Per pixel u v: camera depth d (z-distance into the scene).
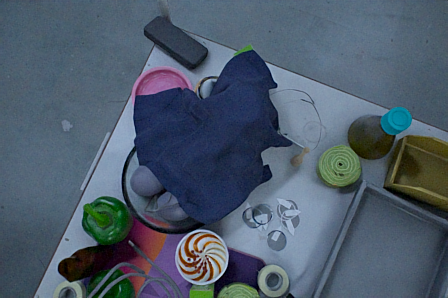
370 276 0.713
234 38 1.635
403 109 0.630
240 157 0.646
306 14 1.657
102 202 0.656
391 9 1.663
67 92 1.587
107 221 0.658
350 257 0.719
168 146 0.703
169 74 0.778
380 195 0.721
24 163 1.529
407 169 0.751
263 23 1.649
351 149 0.764
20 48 1.625
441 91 1.590
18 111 1.571
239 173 0.659
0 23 1.647
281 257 0.723
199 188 0.693
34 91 1.588
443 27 1.646
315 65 1.612
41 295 0.709
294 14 1.657
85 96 1.584
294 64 1.612
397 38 1.636
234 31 1.641
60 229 1.479
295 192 0.747
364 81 1.598
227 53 0.803
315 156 0.761
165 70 0.769
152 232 0.729
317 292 0.673
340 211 0.740
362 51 1.624
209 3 1.667
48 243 1.469
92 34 1.638
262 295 0.710
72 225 0.734
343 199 0.744
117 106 1.576
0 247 1.466
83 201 0.743
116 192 0.746
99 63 1.612
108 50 1.624
